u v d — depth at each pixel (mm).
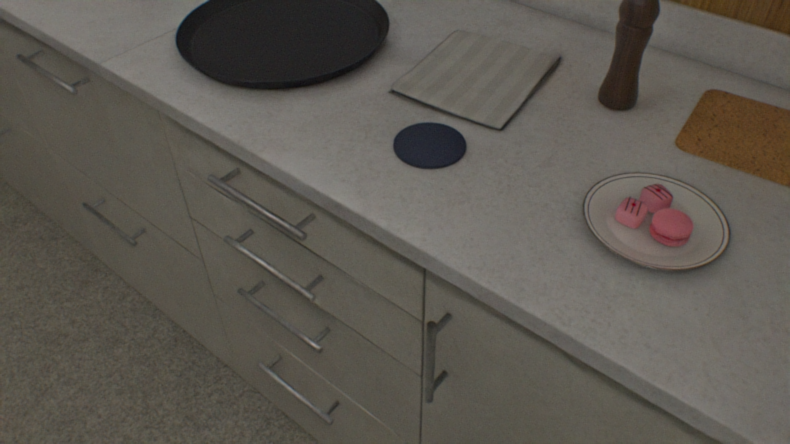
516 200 824
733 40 1010
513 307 709
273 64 1067
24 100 1534
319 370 1229
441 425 1019
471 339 834
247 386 1682
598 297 707
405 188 844
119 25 1185
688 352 654
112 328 1824
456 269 741
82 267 1994
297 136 929
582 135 922
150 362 1740
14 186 2095
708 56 1047
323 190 843
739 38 1003
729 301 701
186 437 1581
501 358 813
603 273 732
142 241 1520
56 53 1243
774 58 985
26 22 1203
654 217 756
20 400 1662
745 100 974
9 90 1570
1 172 2110
